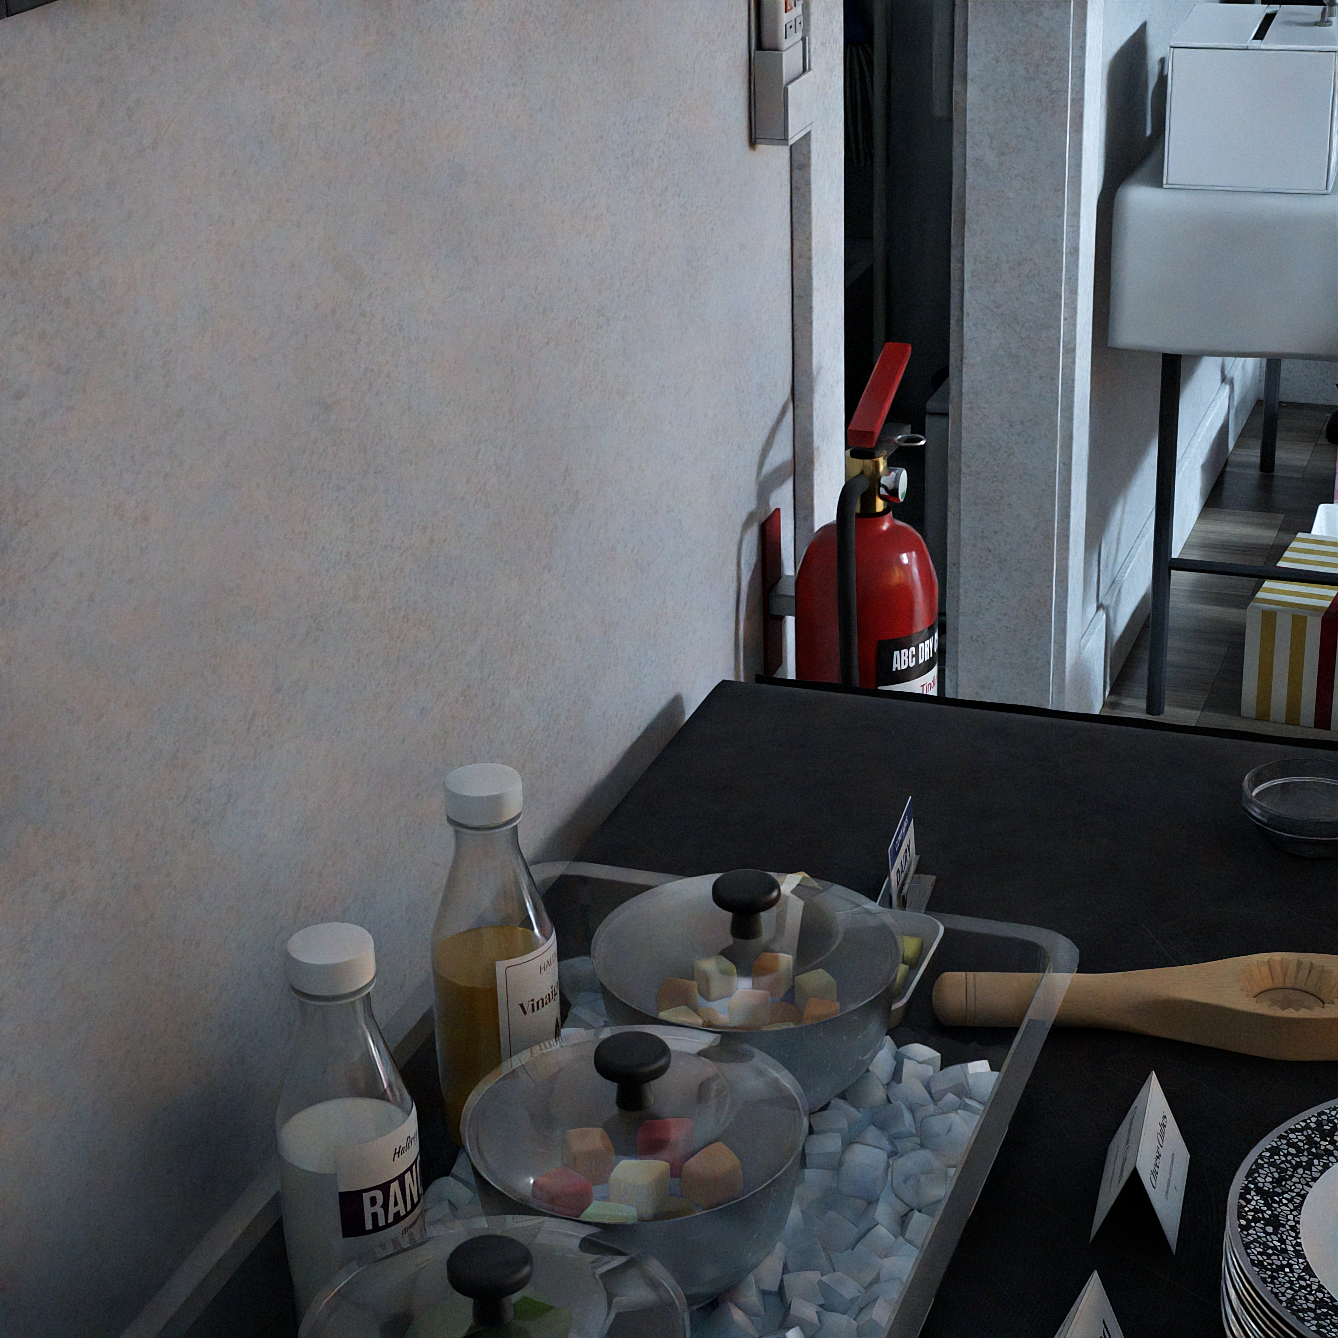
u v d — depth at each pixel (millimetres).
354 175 1457
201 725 1364
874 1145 1419
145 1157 1359
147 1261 1374
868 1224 1354
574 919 1716
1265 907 1705
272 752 1441
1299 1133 1360
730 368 2098
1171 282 3387
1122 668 3881
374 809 1570
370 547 1526
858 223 5088
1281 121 3308
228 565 1372
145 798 1319
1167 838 1793
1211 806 1833
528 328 1708
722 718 1984
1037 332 3290
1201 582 4166
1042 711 1990
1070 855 1775
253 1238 1484
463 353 1618
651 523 1966
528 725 1782
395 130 1498
